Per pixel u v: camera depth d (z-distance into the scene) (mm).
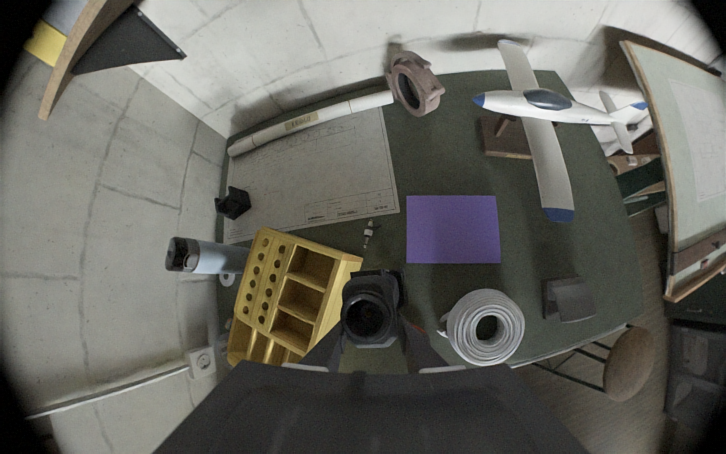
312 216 540
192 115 526
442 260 448
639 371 367
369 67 523
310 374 63
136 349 281
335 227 523
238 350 387
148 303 345
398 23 387
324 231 527
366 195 521
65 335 141
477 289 429
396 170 520
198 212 553
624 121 269
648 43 229
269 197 582
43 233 132
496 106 352
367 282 143
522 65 366
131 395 226
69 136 170
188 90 435
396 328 139
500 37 407
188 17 245
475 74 535
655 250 887
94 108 213
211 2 237
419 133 529
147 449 192
